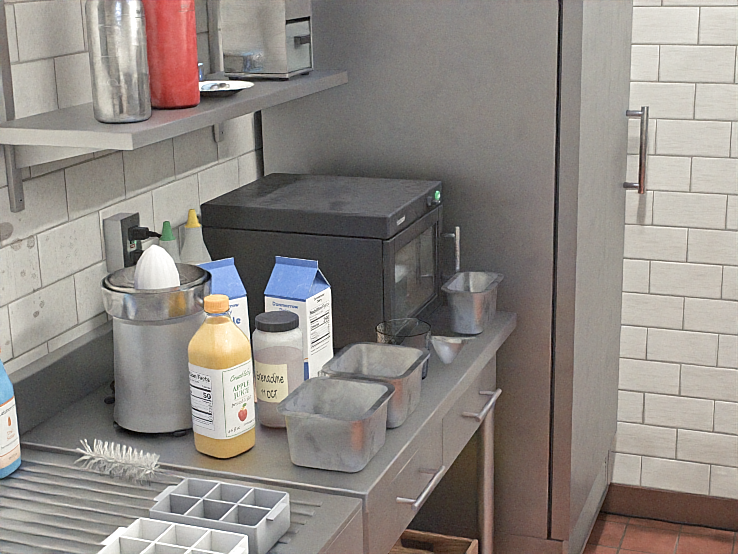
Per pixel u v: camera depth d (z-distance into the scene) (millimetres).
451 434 2385
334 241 2407
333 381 2049
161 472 1867
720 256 3376
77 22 2225
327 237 2411
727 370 3454
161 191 2558
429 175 2806
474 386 2526
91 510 1809
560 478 2896
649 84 3319
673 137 3334
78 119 2028
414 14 2716
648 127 3351
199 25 2658
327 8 2785
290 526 1750
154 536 1657
